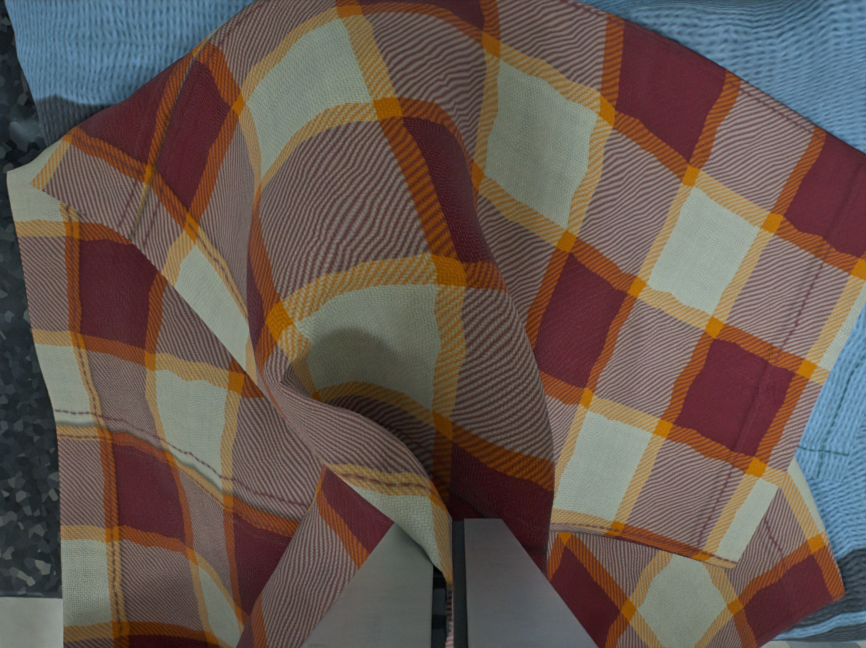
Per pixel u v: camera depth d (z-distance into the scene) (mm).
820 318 193
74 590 215
